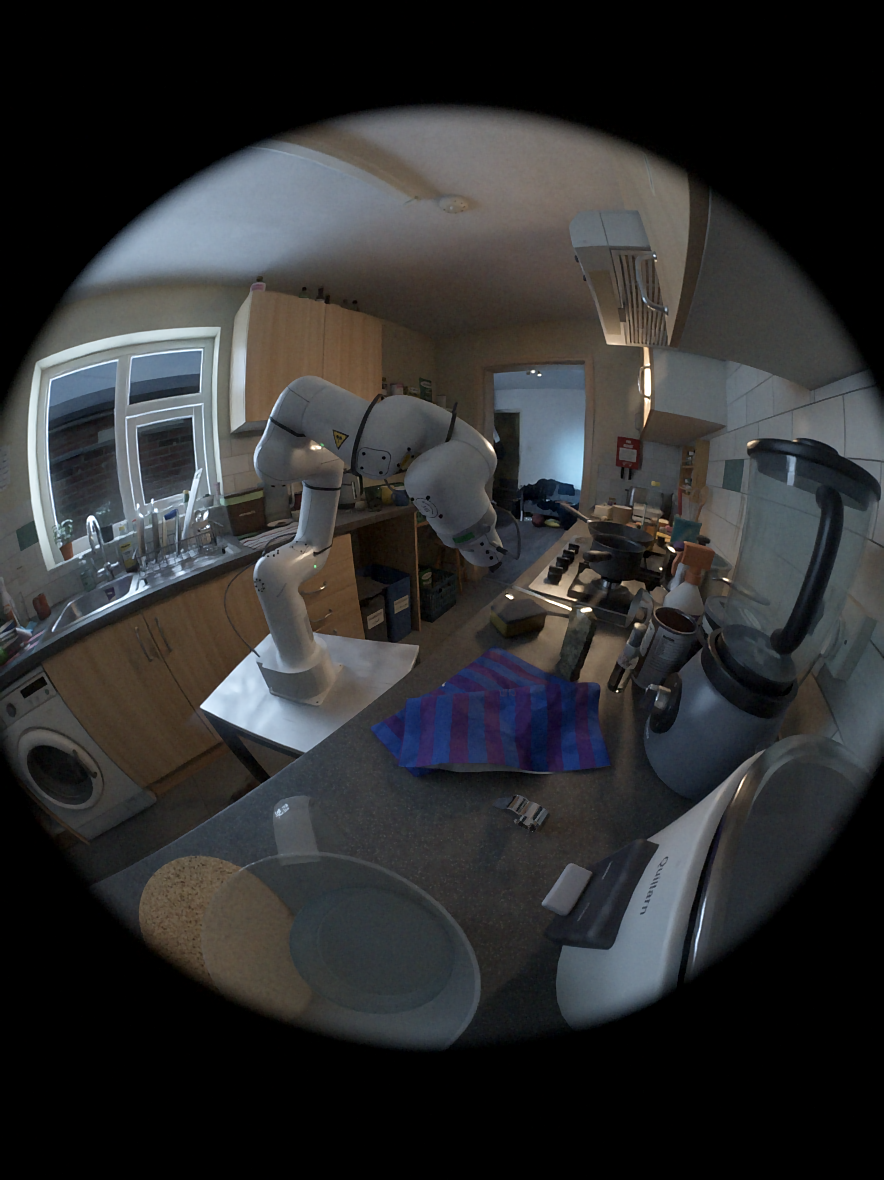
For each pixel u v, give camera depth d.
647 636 0.340
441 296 1.303
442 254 0.836
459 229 0.628
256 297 0.697
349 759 0.266
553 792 0.225
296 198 0.281
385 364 1.798
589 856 0.152
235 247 0.426
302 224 0.448
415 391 1.888
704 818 0.063
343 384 1.301
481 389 2.098
